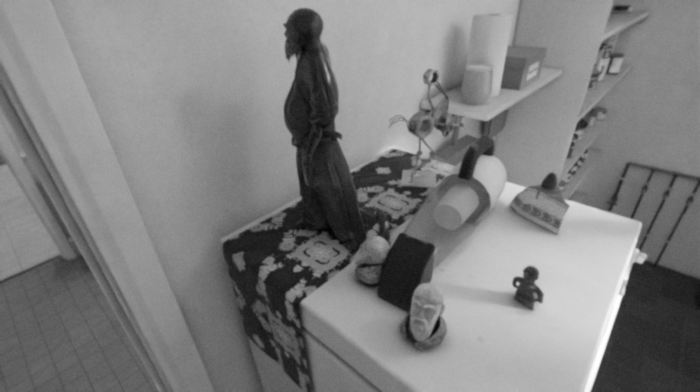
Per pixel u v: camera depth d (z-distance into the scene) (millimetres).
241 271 633
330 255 614
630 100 2334
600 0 1251
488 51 1040
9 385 1990
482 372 422
